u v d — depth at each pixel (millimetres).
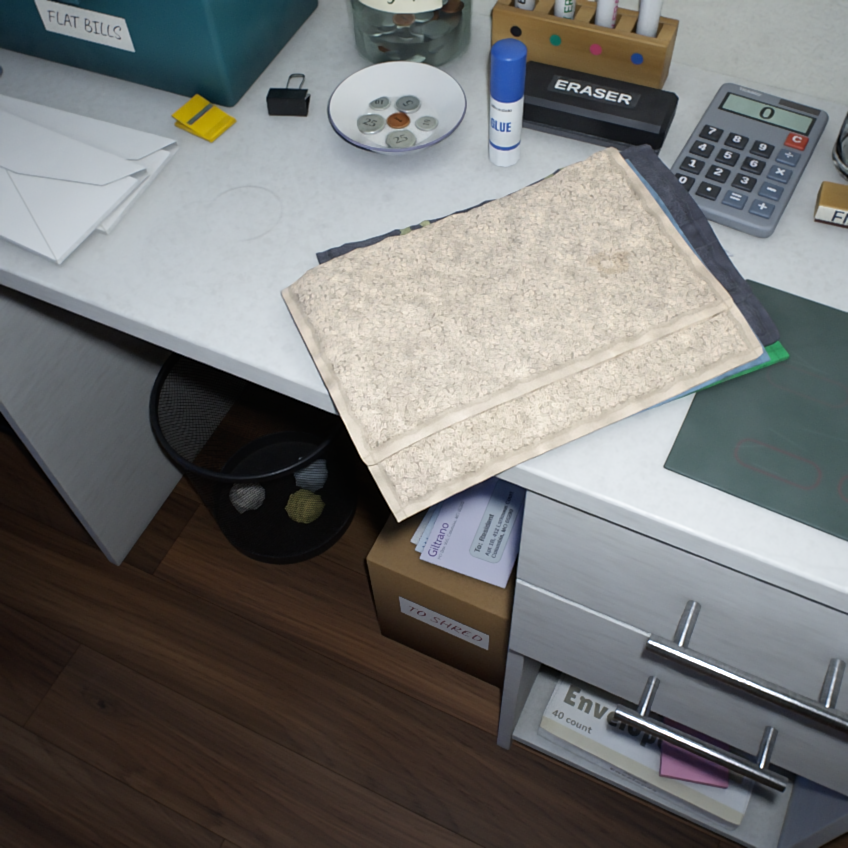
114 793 1197
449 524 1111
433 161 728
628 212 645
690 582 609
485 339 594
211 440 1373
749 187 679
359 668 1276
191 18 710
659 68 731
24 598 1352
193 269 674
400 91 761
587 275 620
